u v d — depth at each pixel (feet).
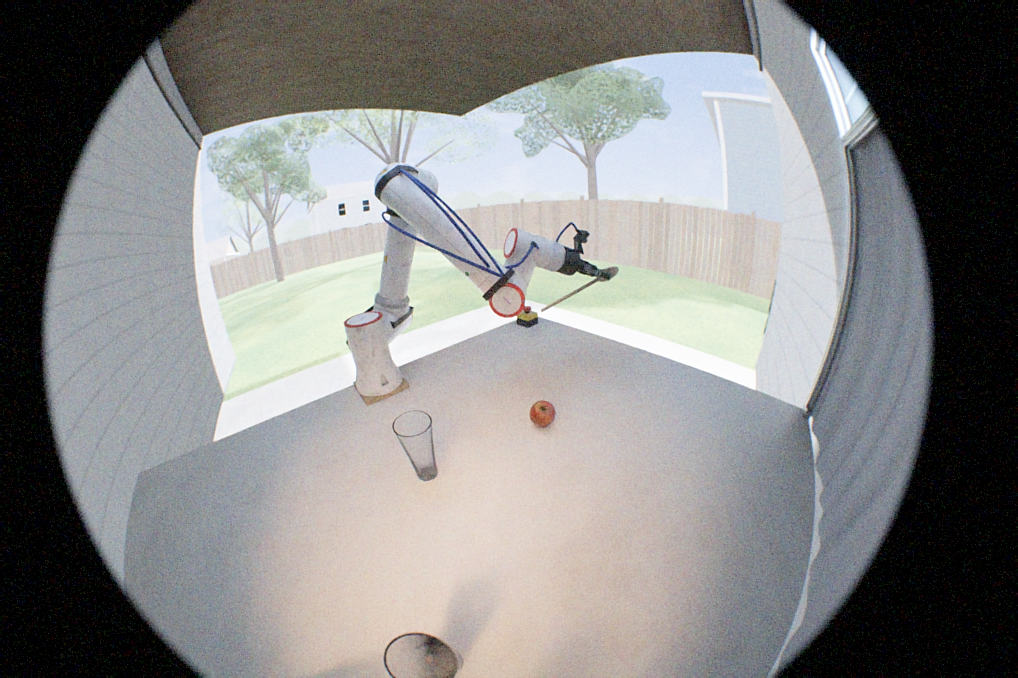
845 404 0.728
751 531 0.798
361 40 4.390
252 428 1.967
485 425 2.103
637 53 5.142
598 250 23.965
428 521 1.334
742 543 0.765
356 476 1.622
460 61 6.988
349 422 2.158
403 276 2.533
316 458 1.740
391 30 4.291
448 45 5.754
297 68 4.550
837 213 1.088
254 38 1.986
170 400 3.107
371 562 1.051
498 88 9.714
